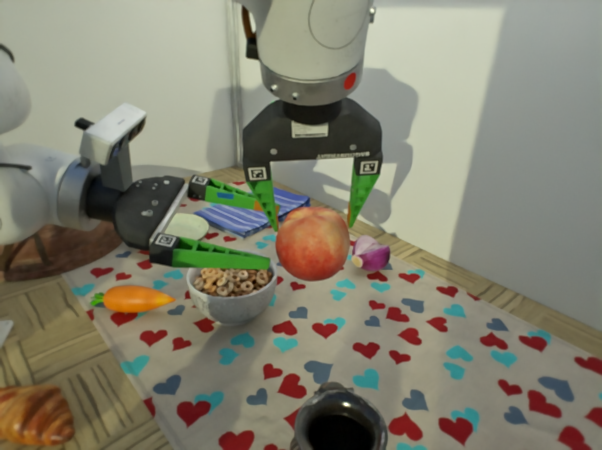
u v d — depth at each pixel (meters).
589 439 0.480
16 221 0.380
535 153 0.645
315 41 0.255
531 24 0.602
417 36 0.736
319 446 0.435
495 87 0.662
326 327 0.631
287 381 0.537
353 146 0.358
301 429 0.370
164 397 0.509
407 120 0.798
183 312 0.652
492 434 0.480
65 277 0.726
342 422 0.432
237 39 1.121
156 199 0.445
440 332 0.631
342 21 0.250
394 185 0.866
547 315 0.679
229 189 0.517
